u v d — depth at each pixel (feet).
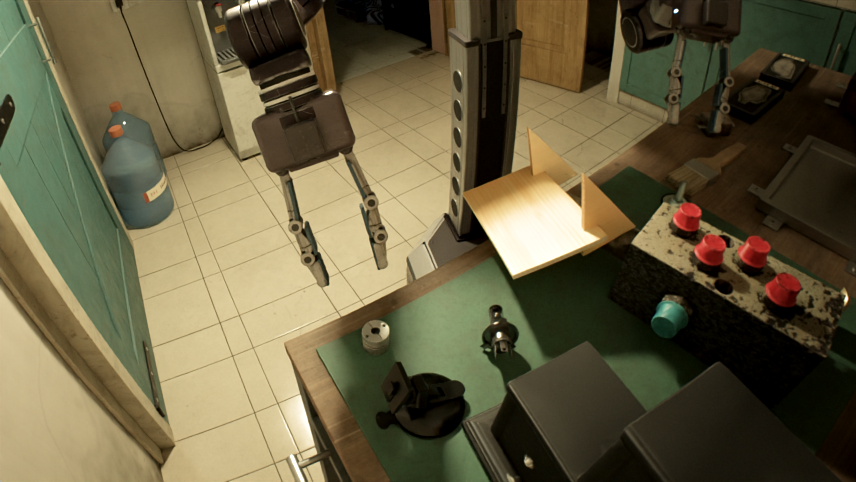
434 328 1.582
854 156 1.221
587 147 5.889
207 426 4.026
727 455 0.424
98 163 7.802
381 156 7.274
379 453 1.229
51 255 2.924
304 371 1.603
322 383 1.536
